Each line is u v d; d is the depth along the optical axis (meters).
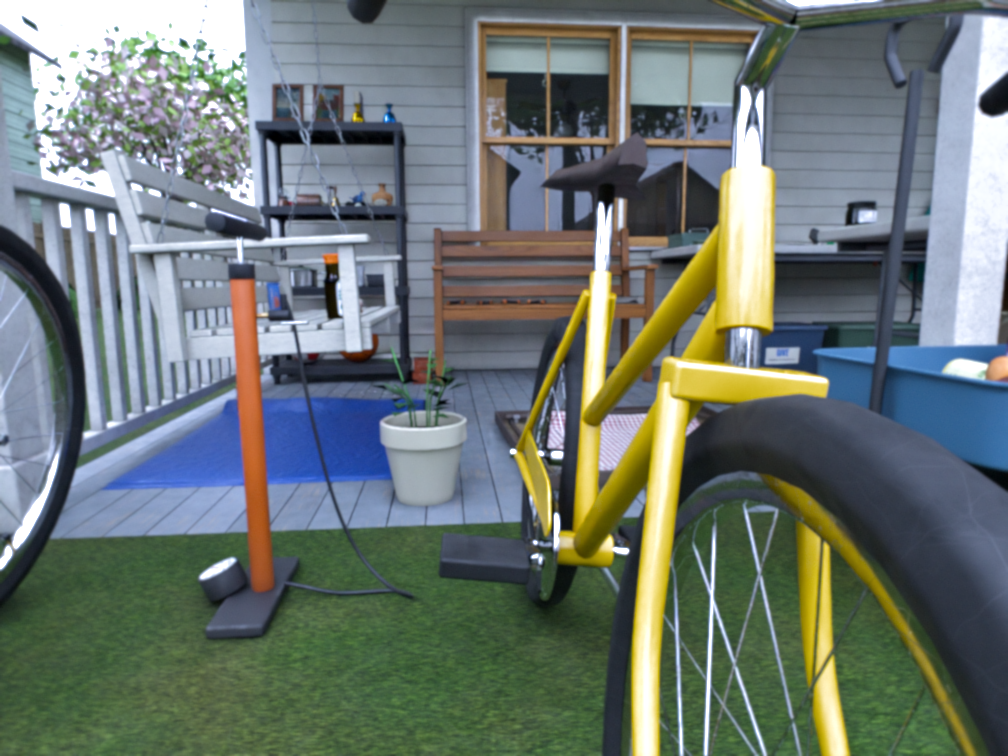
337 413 2.700
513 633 1.003
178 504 1.600
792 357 3.578
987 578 0.187
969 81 1.482
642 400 2.969
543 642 0.977
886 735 0.767
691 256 3.645
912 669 0.898
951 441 0.892
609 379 0.706
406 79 3.743
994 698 0.176
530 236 3.854
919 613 0.213
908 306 4.233
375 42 3.698
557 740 0.766
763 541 1.350
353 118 3.384
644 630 0.370
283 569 1.184
